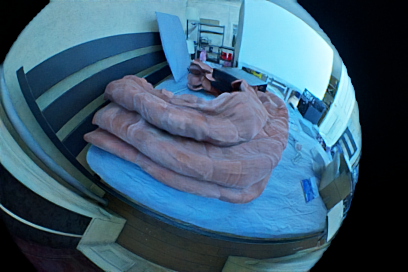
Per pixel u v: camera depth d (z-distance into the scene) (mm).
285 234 230
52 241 157
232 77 495
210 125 281
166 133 392
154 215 508
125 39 473
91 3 186
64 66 266
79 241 295
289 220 249
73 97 372
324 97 1183
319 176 331
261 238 390
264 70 928
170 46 730
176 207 350
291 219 248
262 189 298
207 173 281
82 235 320
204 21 3050
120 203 825
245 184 268
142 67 727
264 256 444
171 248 613
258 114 280
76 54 287
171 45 728
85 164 644
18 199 82
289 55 612
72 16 170
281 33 483
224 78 542
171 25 629
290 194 322
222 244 607
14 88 111
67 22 175
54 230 184
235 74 515
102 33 395
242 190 306
